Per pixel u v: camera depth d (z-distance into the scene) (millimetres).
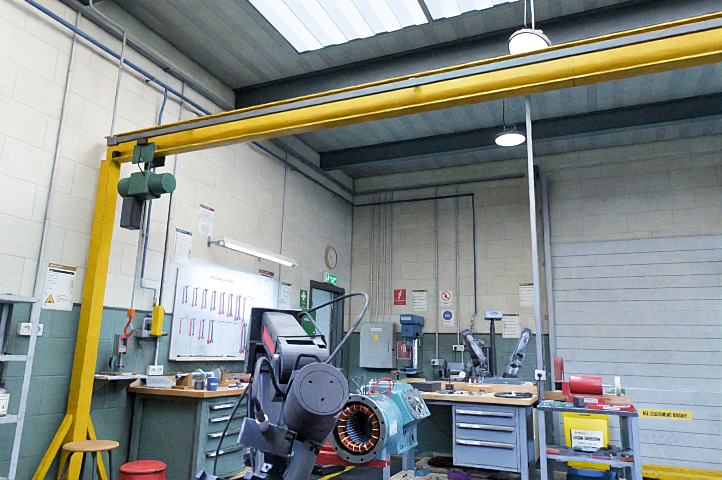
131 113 4233
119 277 4024
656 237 6300
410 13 4118
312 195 6949
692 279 6014
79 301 3698
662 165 6433
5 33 3337
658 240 6238
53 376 3486
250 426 504
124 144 3854
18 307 3303
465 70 2733
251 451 817
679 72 4947
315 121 3179
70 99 3734
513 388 4393
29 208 3408
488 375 5353
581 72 2572
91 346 3572
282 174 6292
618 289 6308
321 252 7080
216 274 5068
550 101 5570
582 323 6348
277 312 870
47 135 3556
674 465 5643
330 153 7167
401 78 2947
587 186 6746
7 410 3202
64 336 3576
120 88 4148
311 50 4660
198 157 4937
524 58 2612
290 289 6288
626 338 6122
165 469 3543
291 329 762
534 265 4549
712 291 5910
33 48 3503
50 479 3422
